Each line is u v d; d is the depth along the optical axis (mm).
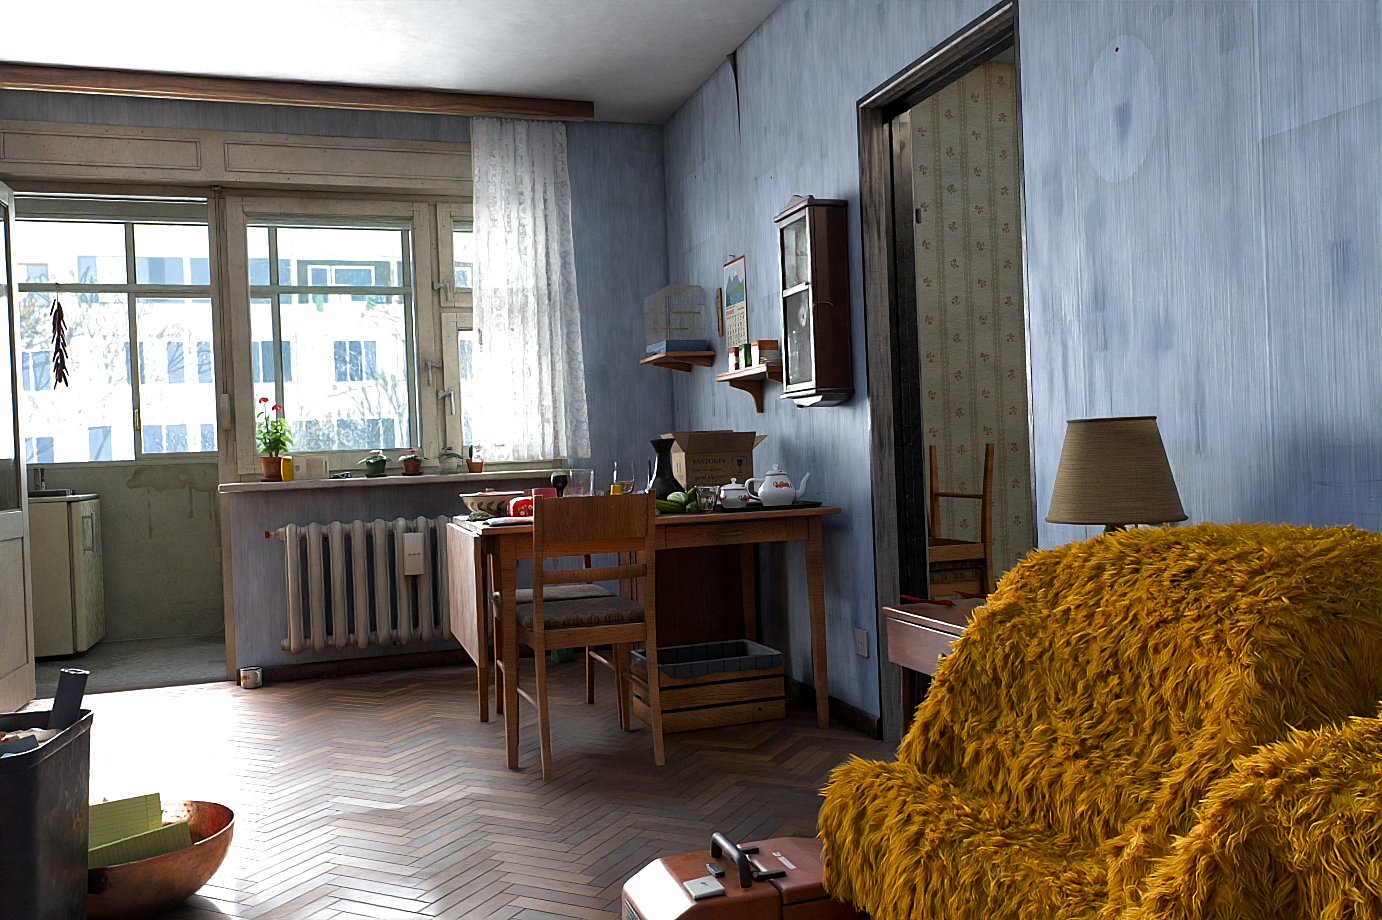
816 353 3649
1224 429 2179
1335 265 1929
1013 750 1590
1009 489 4877
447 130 5265
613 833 2820
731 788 3154
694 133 5130
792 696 4256
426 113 5236
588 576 3365
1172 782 1264
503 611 3445
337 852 2765
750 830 2801
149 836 2327
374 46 4404
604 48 4520
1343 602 1314
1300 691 1221
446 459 5177
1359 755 1034
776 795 3075
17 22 4051
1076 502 2140
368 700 4527
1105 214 2482
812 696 4077
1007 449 4875
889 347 3595
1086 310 2556
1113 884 1221
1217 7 2156
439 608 5183
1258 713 1224
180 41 4281
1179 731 1363
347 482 4972
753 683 3891
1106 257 2484
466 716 4172
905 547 3617
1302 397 2004
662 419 5586
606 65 4718
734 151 4651
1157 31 2310
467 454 5400
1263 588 1364
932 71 3257
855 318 3659
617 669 3891
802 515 3701
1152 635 1463
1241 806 1007
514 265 5106
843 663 3850
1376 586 1351
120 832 2345
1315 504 1987
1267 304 2069
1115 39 2430
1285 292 2030
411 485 5203
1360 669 1266
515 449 5472
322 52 4447
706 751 3553
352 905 2430
